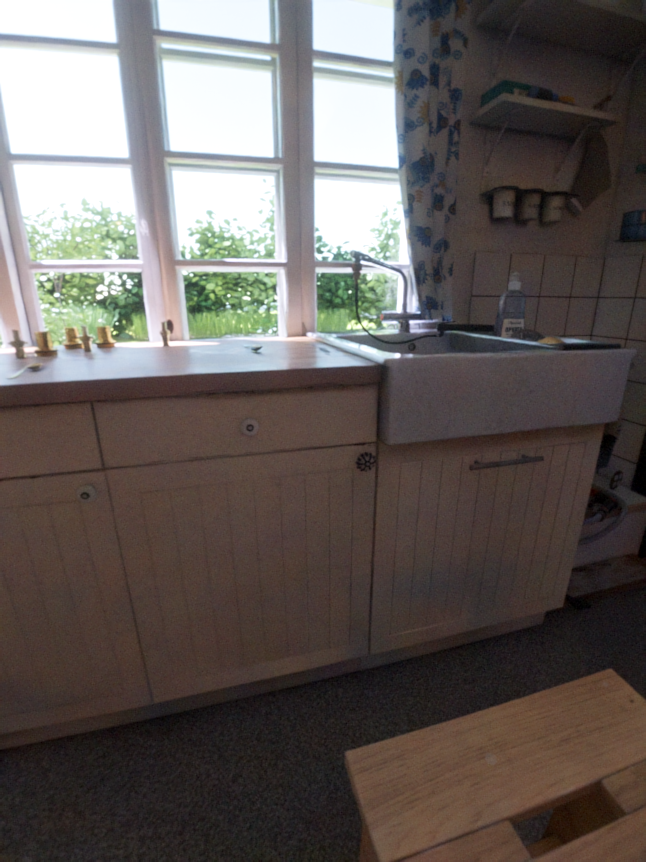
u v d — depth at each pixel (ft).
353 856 2.284
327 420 2.524
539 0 3.533
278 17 3.406
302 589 2.870
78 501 2.273
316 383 2.390
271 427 2.441
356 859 2.270
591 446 3.187
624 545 4.874
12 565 2.280
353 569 2.935
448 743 1.381
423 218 3.964
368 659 3.497
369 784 1.261
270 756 2.836
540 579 3.515
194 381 2.204
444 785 1.254
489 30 3.972
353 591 2.999
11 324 3.665
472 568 3.245
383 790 1.244
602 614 4.100
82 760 2.784
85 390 2.072
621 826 1.126
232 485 2.489
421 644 3.615
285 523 2.669
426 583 3.161
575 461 3.189
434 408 2.560
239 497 2.526
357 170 3.955
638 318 4.784
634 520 4.779
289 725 3.055
